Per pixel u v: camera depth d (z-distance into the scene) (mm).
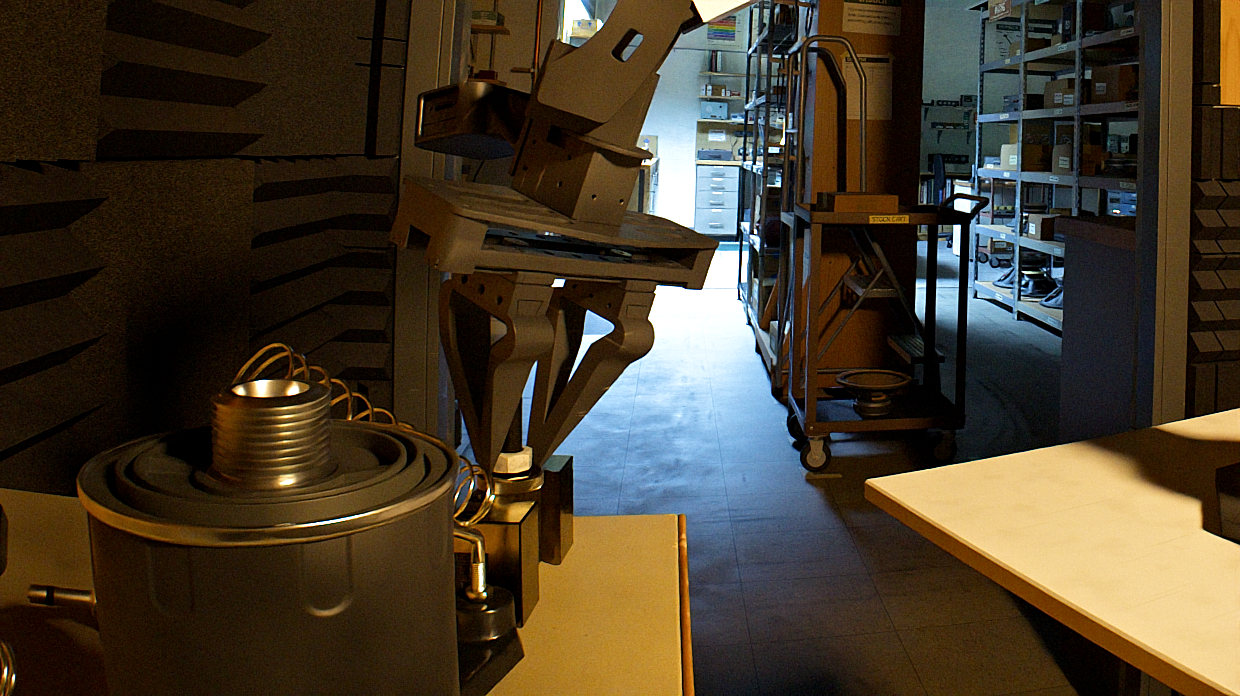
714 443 3249
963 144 11696
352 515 164
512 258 361
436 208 341
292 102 971
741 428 3448
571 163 400
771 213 5698
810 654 1854
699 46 10848
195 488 170
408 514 176
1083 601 401
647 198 8049
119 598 146
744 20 11021
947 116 11661
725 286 6981
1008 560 444
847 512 2669
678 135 10709
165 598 146
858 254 4115
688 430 3383
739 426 3472
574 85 384
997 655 1882
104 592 148
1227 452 620
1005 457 605
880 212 3224
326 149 1102
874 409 3190
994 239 8837
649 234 422
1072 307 2037
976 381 4336
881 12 4221
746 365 4474
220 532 149
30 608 282
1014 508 514
